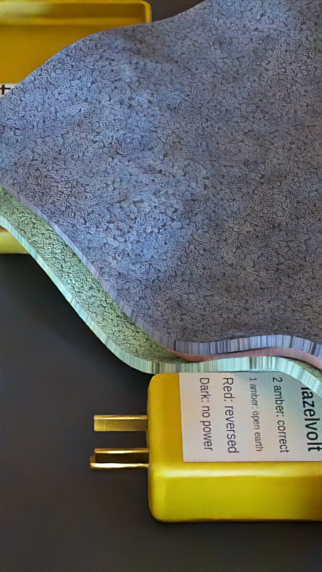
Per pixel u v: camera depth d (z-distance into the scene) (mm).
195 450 504
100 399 554
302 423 512
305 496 511
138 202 583
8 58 665
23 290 585
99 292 571
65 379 559
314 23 660
